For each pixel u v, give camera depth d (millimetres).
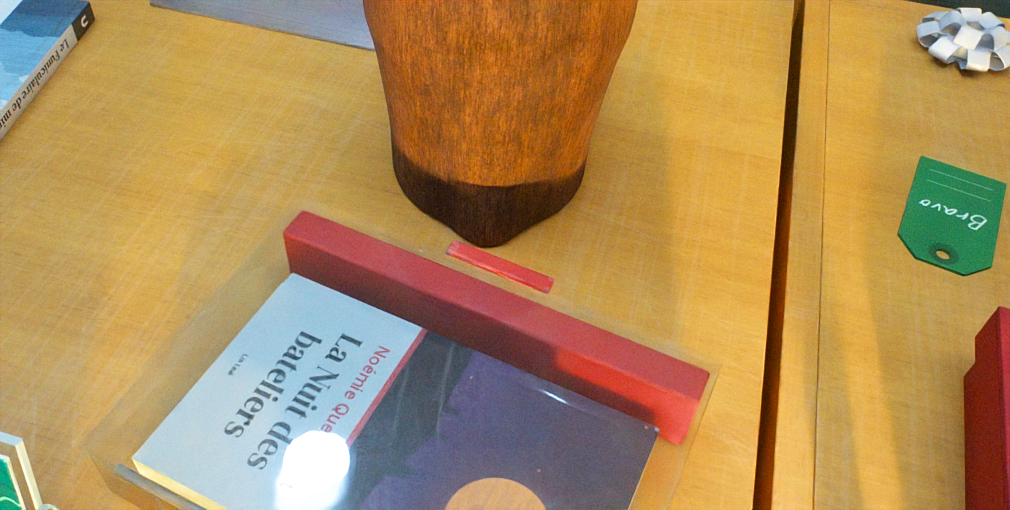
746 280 442
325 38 568
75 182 475
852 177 527
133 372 394
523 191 437
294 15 584
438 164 432
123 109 518
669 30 591
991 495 350
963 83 595
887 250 488
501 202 436
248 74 544
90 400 384
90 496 354
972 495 379
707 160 503
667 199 480
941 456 401
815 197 514
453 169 428
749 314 428
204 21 581
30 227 452
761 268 448
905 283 472
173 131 506
